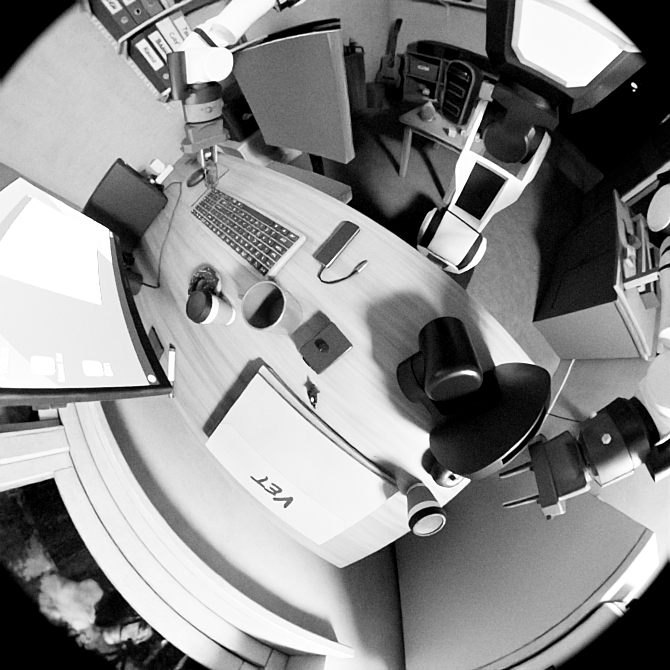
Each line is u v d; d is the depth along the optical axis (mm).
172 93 143
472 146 646
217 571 175
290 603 173
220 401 399
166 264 502
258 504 348
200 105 196
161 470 299
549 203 971
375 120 1379
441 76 892
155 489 247
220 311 356
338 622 150
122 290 250
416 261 374
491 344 324
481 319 335
